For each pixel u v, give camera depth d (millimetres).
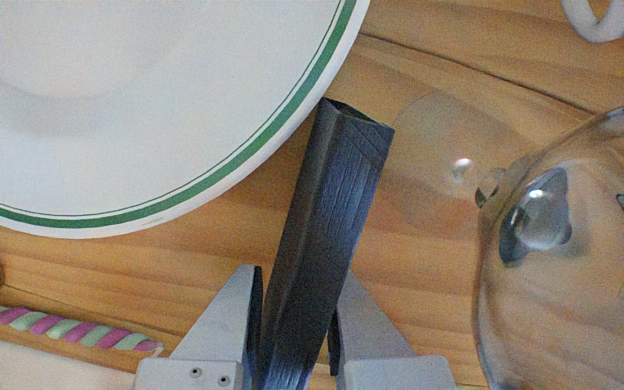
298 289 91
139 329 181
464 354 191
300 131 156
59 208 118
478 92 154
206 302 177
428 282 178
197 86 111
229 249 170
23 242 166
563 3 123
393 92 153
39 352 185
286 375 100
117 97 118
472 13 144
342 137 81
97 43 115
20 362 186
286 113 112
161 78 116
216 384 76
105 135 114
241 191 163
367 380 78
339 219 88
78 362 187
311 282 91
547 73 152
